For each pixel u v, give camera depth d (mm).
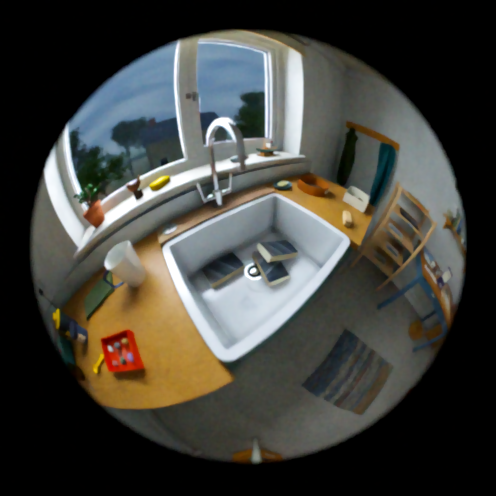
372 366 541
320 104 538
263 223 743
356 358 679
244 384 688
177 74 171
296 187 735
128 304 291
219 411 479
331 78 311
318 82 355
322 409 392
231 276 607
